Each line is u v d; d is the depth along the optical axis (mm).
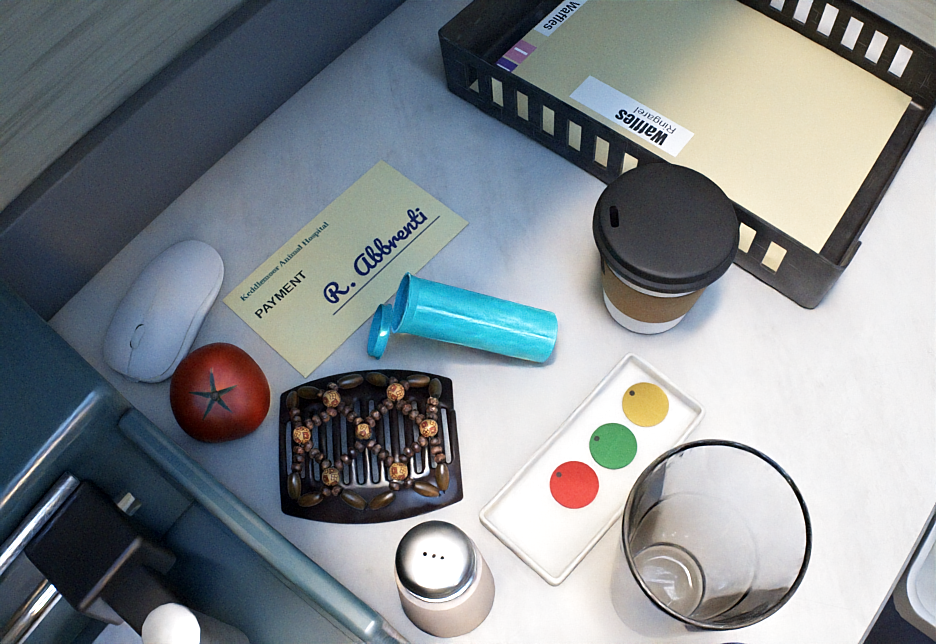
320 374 561
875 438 516
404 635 477
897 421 520
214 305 590
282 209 627
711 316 565
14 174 515
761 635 463
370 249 604
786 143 622
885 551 480
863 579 473
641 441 523
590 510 504
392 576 495
